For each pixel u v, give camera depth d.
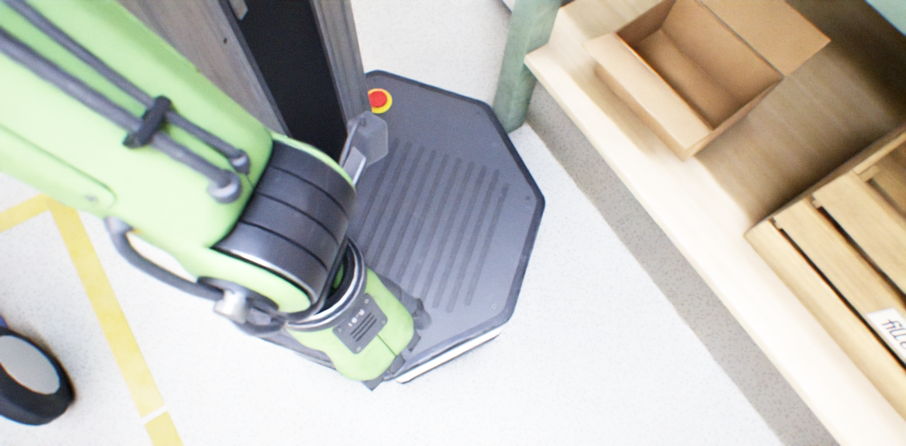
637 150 0.856
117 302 1.003
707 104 0.887
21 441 0.912
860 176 0.607
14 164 0.167
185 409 0.944
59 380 0.909
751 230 0.787
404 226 0.817
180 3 0.342
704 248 0.801
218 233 0.207
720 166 0.853
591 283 1.065
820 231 0.680
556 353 1.012
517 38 0.901
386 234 0.811
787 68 0.797
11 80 0.150
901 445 0.715
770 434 0.980
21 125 0.158
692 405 0.991
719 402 0.995
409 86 0.910
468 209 0.833
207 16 0.372
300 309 0.247
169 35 0.346
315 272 0.233
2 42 0.141
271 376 0.971
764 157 0.863
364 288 0.314
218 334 0.992
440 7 1.292
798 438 0.980
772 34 0.806
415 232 0.815
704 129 0.751
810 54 0.789
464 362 0.997
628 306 1.052
